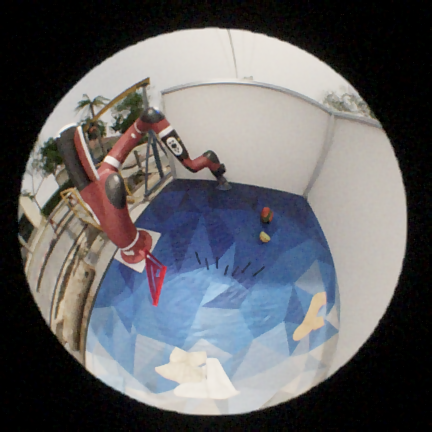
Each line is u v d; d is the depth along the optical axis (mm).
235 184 894
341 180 355
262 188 861
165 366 137
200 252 495
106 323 209
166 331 260
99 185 238
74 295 495
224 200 746
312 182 670
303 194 797
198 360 182
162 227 596
